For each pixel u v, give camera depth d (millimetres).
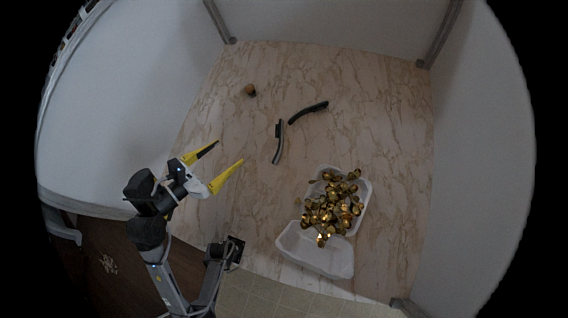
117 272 1439
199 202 822
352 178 701
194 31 864
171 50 770
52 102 295
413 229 648
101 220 1676
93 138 510
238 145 883
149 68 687
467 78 495
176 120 931
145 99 714
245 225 760
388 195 710
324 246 619
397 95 843
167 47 741
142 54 629
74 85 380
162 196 376
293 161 818
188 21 800
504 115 300
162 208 376
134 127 691
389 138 783
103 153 563
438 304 368
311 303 1181
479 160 409
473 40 420
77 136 439
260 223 754
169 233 382
